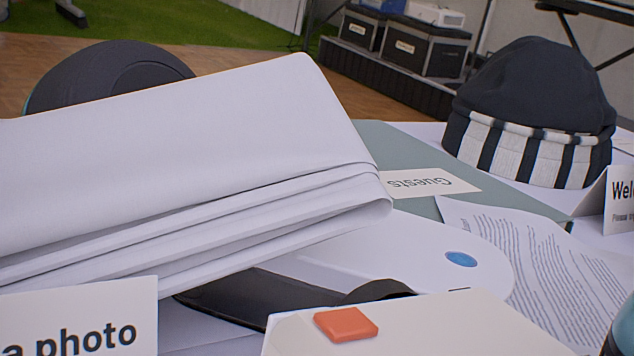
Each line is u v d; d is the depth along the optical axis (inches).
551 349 11.43
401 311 11.54
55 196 14.01
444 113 167.97
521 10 213.50
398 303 11.77
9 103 116.99
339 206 14.17
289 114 15.97
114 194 14.03
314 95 16.41
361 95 177.84
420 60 175.84
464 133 34.19
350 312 10.79
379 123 34.74
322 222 14.67
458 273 16.68
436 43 173.71
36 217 13.73
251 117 15.95
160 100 16.23
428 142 36.32
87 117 15.87
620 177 29.00
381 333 10.78
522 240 24.85
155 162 14.72
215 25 228.62
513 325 11.91
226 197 14.88
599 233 28.91
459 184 28.45
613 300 23.05
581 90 32.67
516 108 32.59
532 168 32.90
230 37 215.27
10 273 13.83
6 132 15.56
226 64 177.92
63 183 14.36
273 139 15.25
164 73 18.76
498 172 33.27
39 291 11.88
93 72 17.64
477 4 226.13
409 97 176.51
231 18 245.89
